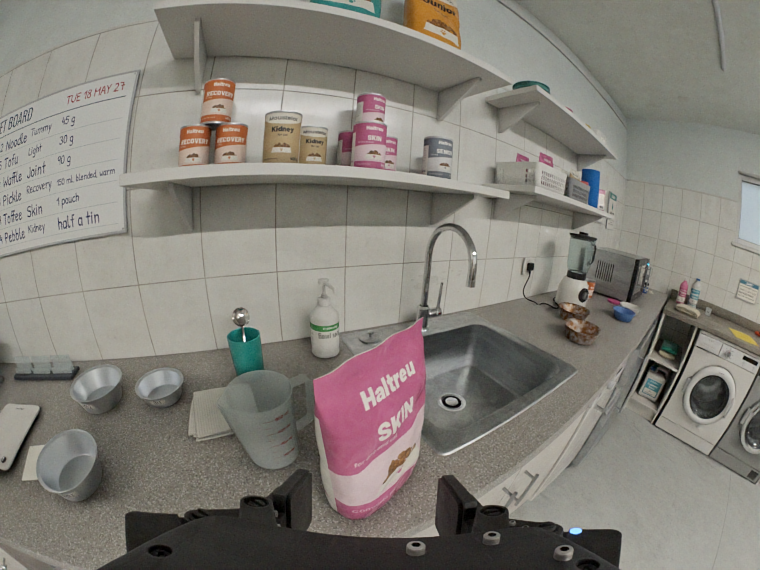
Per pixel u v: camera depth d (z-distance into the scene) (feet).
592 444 3.404
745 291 2.836
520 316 3.450
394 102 2.346
